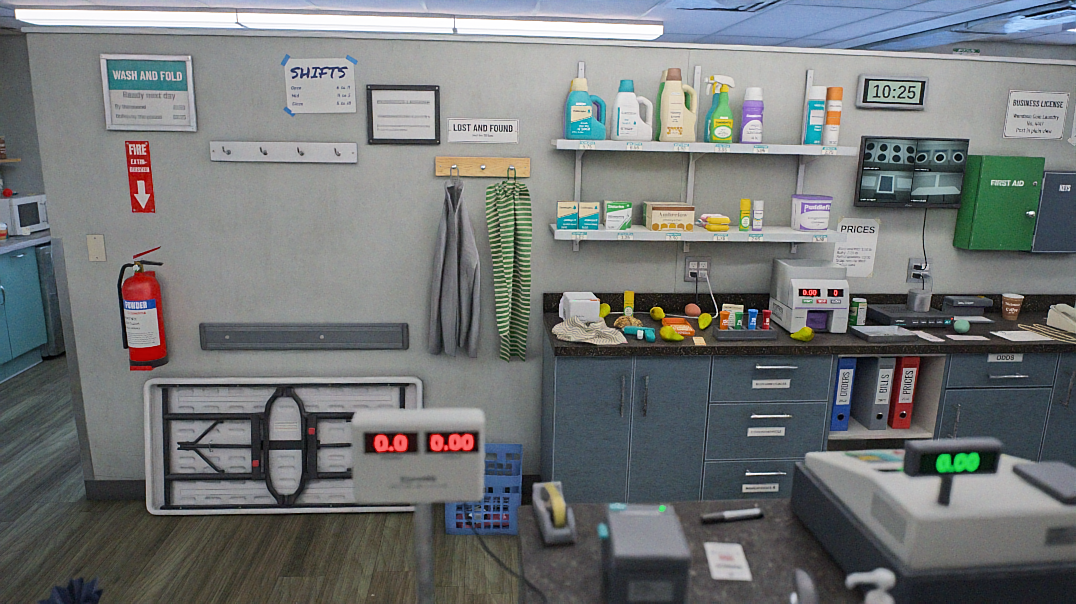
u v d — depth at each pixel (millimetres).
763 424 2926
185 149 2992
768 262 3312
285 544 3005
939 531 1121
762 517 1500
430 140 3048
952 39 4374
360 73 2980
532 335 3301
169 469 3187
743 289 3332
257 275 3137
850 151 2964
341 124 3020
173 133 2973
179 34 2880
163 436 3169
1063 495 1147
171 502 3213
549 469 2991
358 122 3024
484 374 3326
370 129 3017
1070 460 3090
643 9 3900
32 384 4769
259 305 3168
